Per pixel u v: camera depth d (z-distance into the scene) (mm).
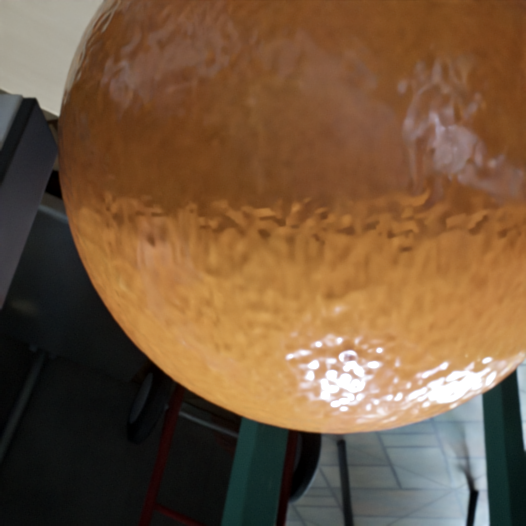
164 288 85
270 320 81
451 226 78
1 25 157
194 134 80
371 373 85
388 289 79
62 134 97
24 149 98
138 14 89
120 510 1746
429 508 2183
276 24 80
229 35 81
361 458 2050
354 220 77
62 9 152
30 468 1714
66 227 1460
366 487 2158
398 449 1986
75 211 94
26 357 1871
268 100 78
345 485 1915
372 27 80
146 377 1855
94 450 1805
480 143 79
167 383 1755
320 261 78
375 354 83
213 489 1879
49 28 156
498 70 82
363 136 77
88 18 153
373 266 78
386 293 79
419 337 82
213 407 1992
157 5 87
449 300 81
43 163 104
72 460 1767
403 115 77
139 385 1962
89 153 89
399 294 79
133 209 84
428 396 90
